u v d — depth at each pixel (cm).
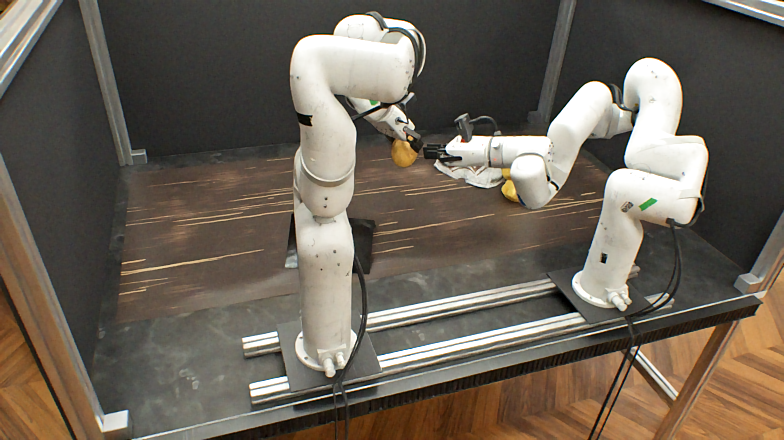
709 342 151.3
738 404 193.9
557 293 132.1
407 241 147.0
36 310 76.2
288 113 185.0
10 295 72.8
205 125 178.2
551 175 123.2
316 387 102.5
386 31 85.2
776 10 121.2
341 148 81.3
